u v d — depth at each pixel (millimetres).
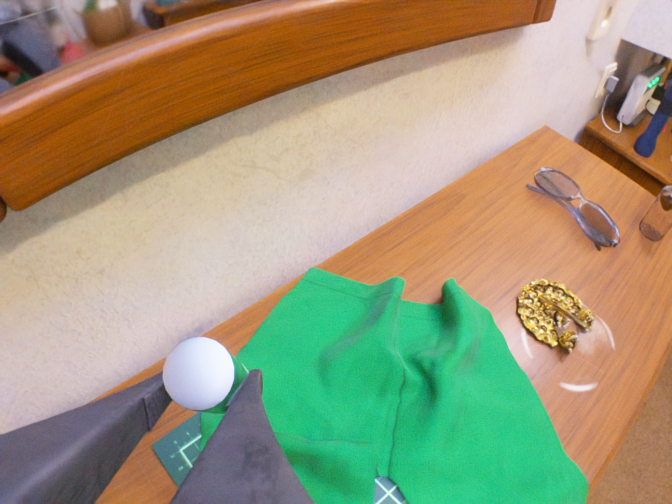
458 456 268
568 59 549
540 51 468
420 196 495
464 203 462
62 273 232
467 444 274
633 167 744
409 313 358
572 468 252
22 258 205
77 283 245
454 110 421
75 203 212
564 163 525
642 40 645
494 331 344
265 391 308
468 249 414
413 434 275
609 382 306
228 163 273
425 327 347
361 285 378
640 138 721
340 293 373
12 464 68
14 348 234
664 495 917
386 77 319
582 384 307
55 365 271
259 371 150
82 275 245
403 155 411
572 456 266
